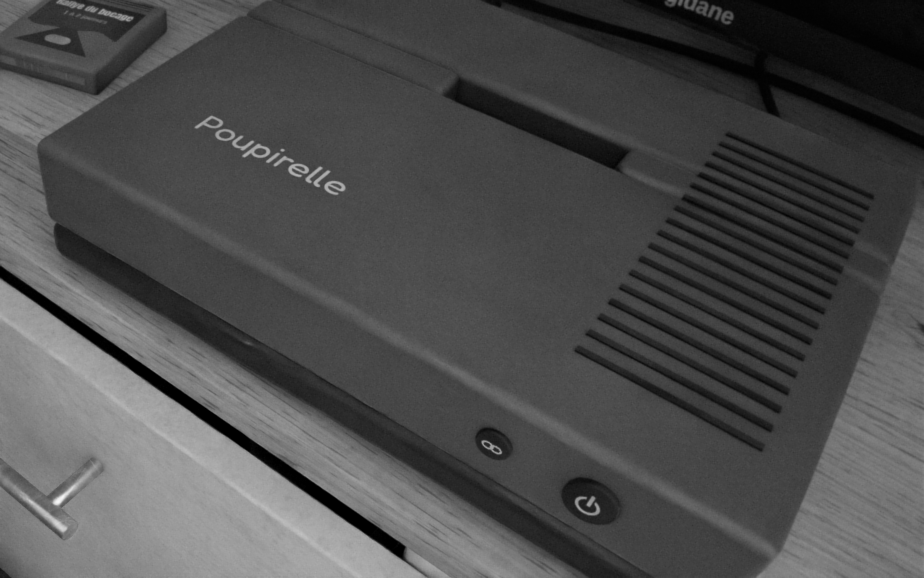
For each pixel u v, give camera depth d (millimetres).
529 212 275
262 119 305
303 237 267
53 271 341
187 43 447
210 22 460
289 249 264
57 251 348
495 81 323
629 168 291
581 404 227
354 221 272
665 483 213
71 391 353
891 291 339
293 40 339
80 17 436
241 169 288
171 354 315
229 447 316
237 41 338
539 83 322
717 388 231
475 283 255
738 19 350
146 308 329
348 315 249
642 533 226
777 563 263
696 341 241
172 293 305
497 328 244
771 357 238
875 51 321
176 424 322
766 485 212
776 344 240
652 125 307
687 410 226
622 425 223
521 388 231
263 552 322
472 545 267
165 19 446
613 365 235
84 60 411
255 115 307
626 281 256
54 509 364
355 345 255
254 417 302
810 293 254
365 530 644
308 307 258
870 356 316
